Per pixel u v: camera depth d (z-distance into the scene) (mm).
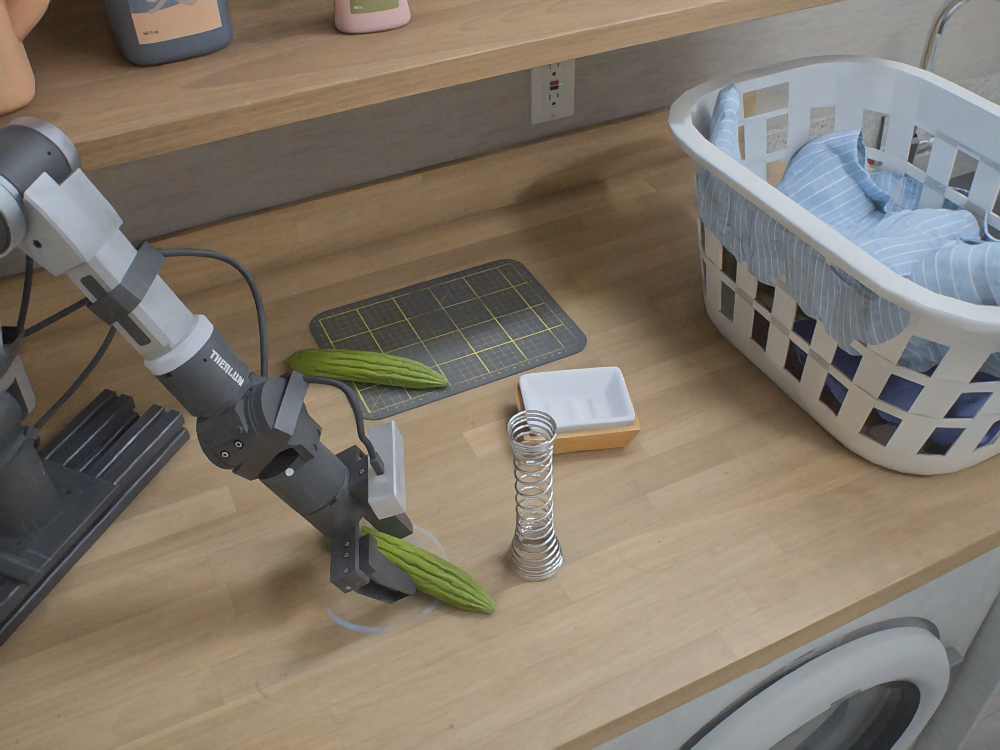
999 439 959
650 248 1315
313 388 1115
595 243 1327
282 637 861
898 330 848
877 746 1374
